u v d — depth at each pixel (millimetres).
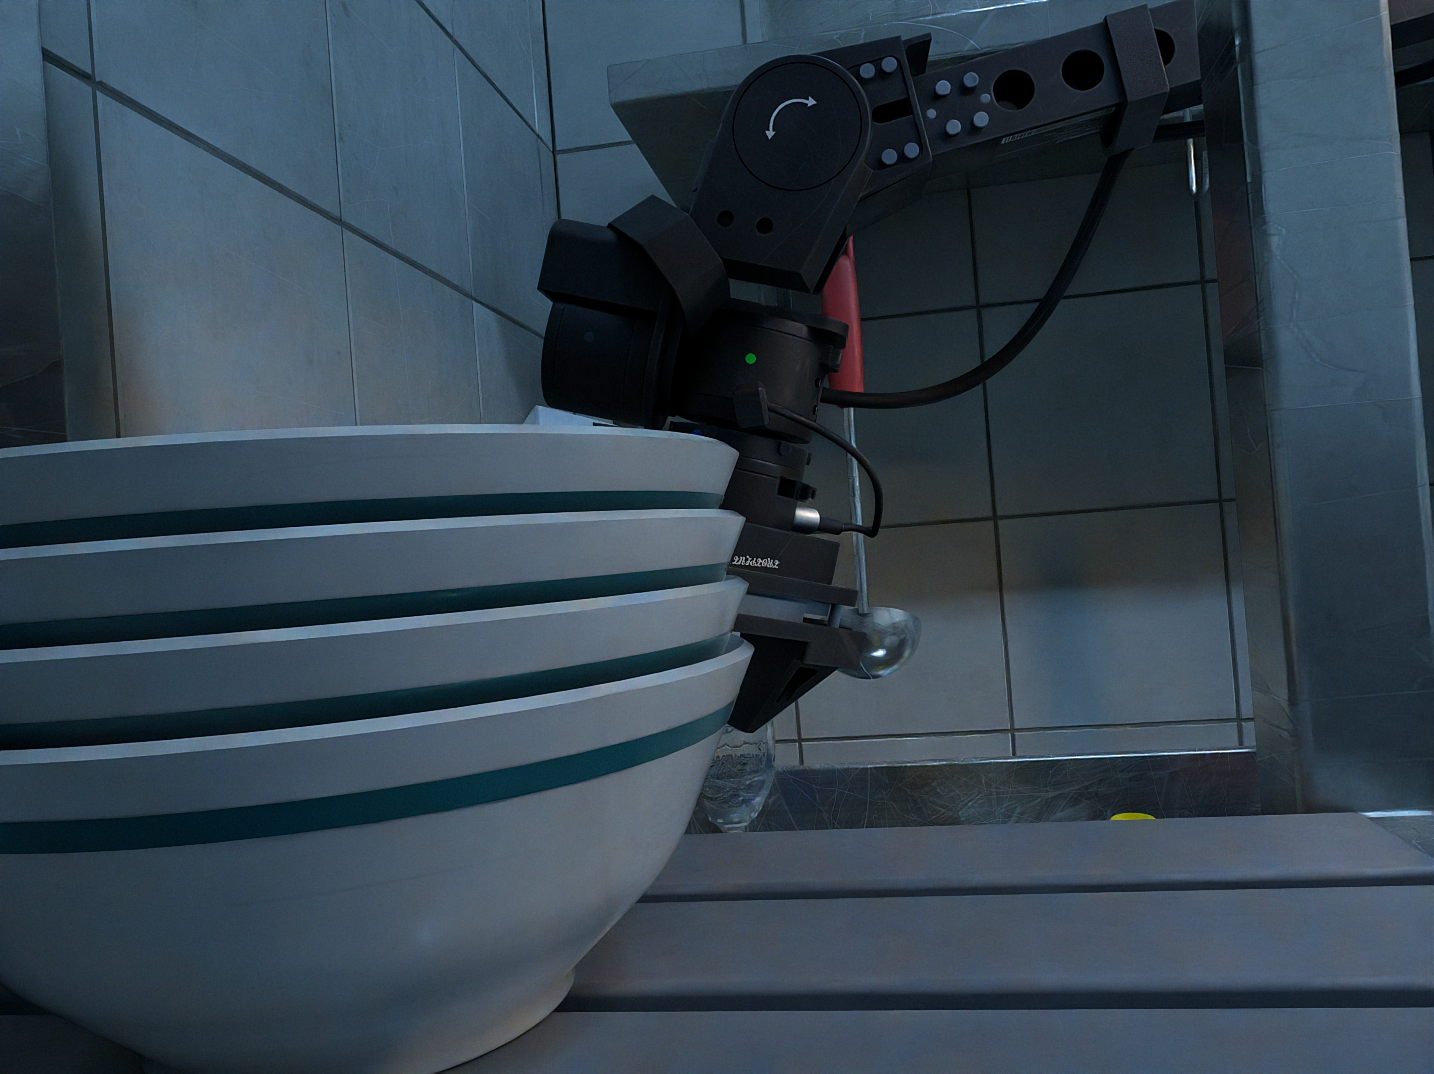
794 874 236
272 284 556
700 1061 153
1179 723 987
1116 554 995
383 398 670
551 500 136
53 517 119
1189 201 984
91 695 117
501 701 128
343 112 648
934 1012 163
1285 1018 152
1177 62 414
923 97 424
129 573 116
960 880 224
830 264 471
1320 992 164
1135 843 239
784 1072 148
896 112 440
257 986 130
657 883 237
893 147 411
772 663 454
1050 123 421
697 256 404
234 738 117
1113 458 995
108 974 129
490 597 130
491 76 915
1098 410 997
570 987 181
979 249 1015
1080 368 1000
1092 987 170
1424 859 214
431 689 125
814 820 1014
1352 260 256
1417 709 253
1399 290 254
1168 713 988
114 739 119
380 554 121
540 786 134
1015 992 171
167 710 118
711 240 406
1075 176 1001
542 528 130
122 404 440
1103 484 997
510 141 952
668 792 157
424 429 124
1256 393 266
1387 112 254
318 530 119
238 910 124
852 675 783
